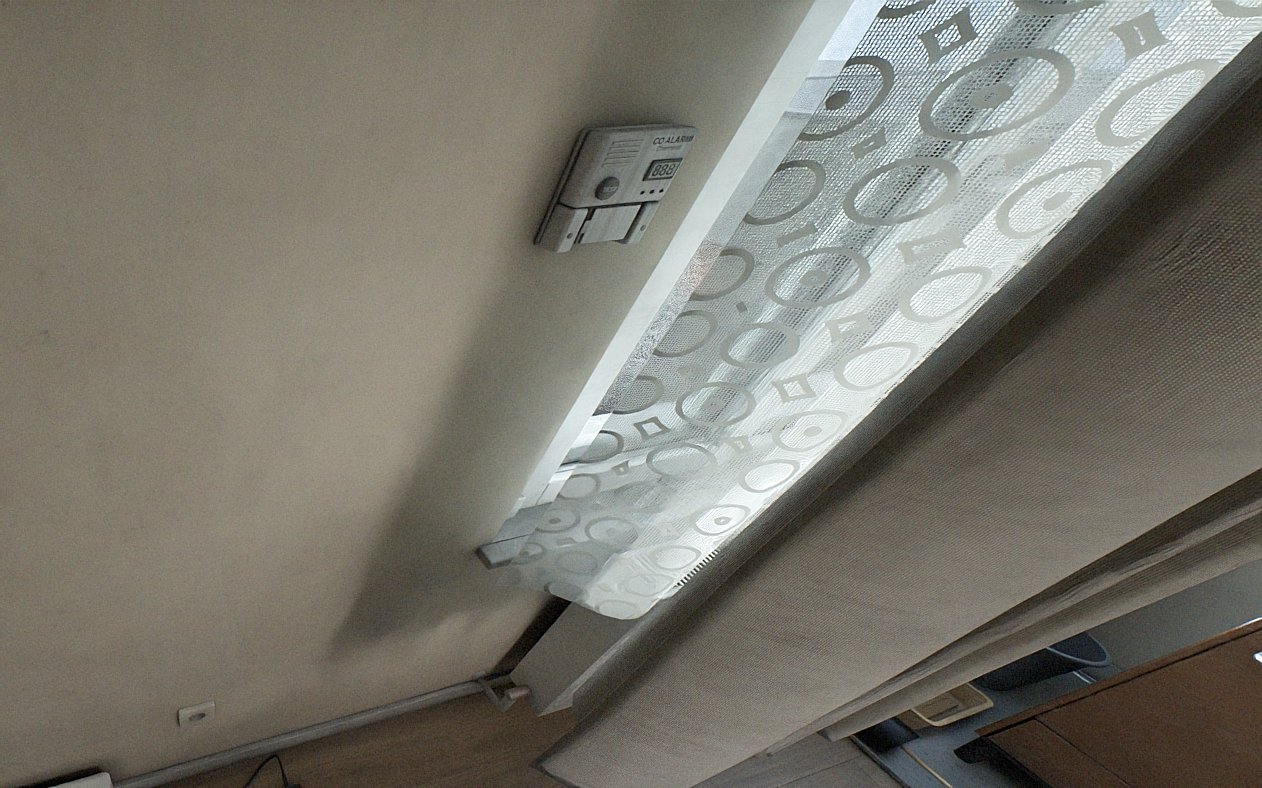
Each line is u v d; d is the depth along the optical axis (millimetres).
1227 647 884
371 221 438
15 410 470
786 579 375
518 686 1209
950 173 404
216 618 797
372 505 707
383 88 374
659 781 542
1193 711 919
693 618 426
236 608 793
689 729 478
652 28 394
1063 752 1057
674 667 455
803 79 490
